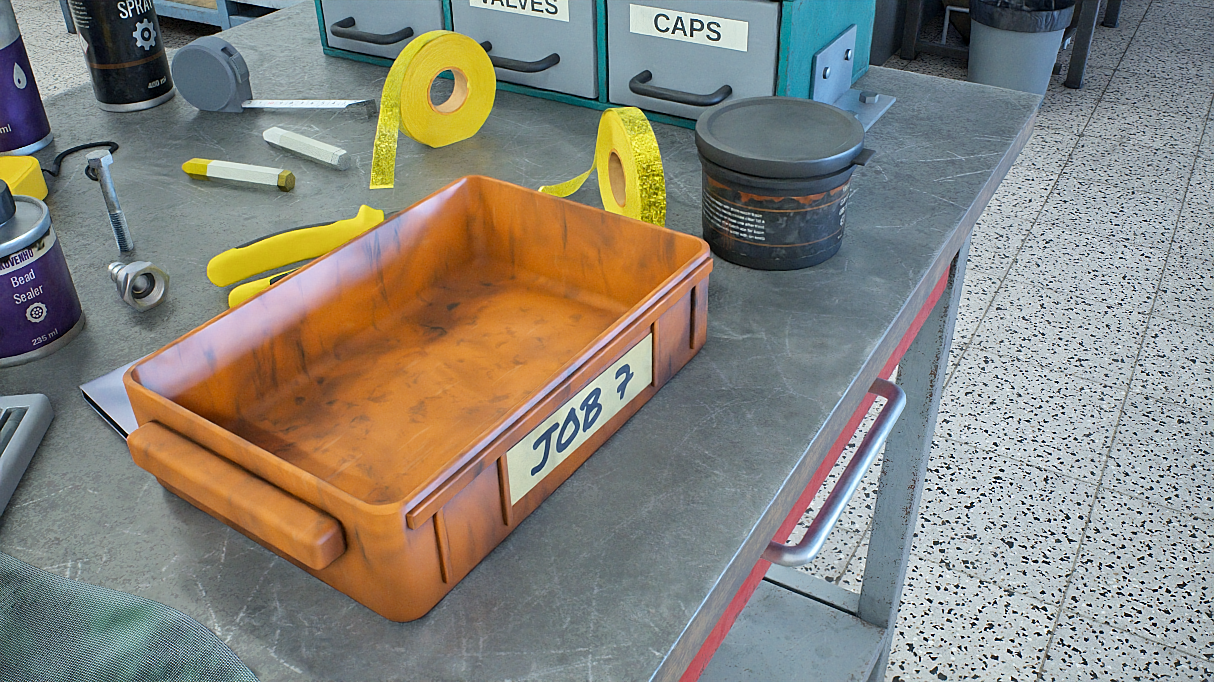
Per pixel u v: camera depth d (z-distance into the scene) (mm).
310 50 1032
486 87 832
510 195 622
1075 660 1426
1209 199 2567
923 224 706
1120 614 1490
